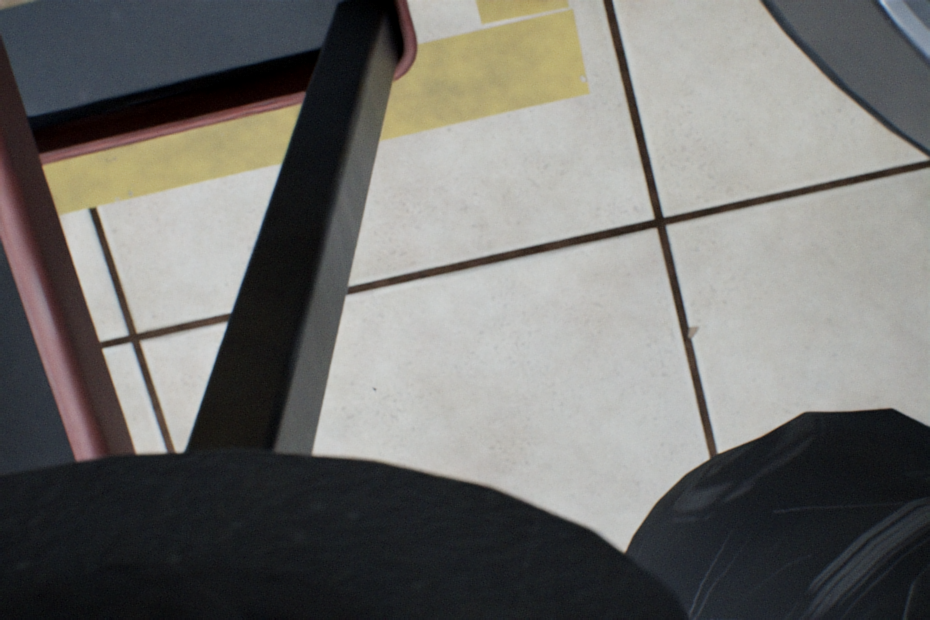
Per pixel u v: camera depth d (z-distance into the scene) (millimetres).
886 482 116
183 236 1246
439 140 1223
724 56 1201
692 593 116
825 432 122
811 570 112
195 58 1012
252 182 1234
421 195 1234
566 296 1254
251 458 54
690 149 1221
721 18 1194
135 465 54
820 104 1210
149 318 1265
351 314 1261
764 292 1250
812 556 113
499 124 1219
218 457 55
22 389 404
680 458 1288
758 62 1202
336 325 677
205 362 1274
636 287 1251
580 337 1263
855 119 1212
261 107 987
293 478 53
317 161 771
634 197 1232
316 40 1007
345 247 725
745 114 1213
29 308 365
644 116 1215
